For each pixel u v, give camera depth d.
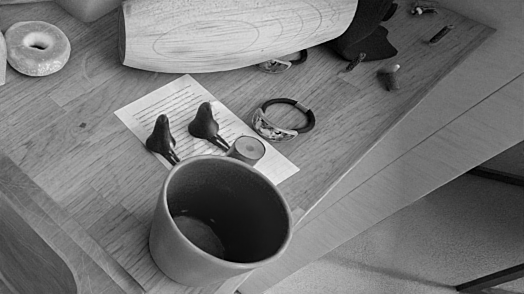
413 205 1.658
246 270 0.385
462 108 0.783
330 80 0.638
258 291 1.367
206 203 0.481
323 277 1.487
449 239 1.601
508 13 0.694
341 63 0.657
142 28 0.551
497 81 0.739
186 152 0.556
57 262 0.483
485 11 0.707
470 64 0.747
